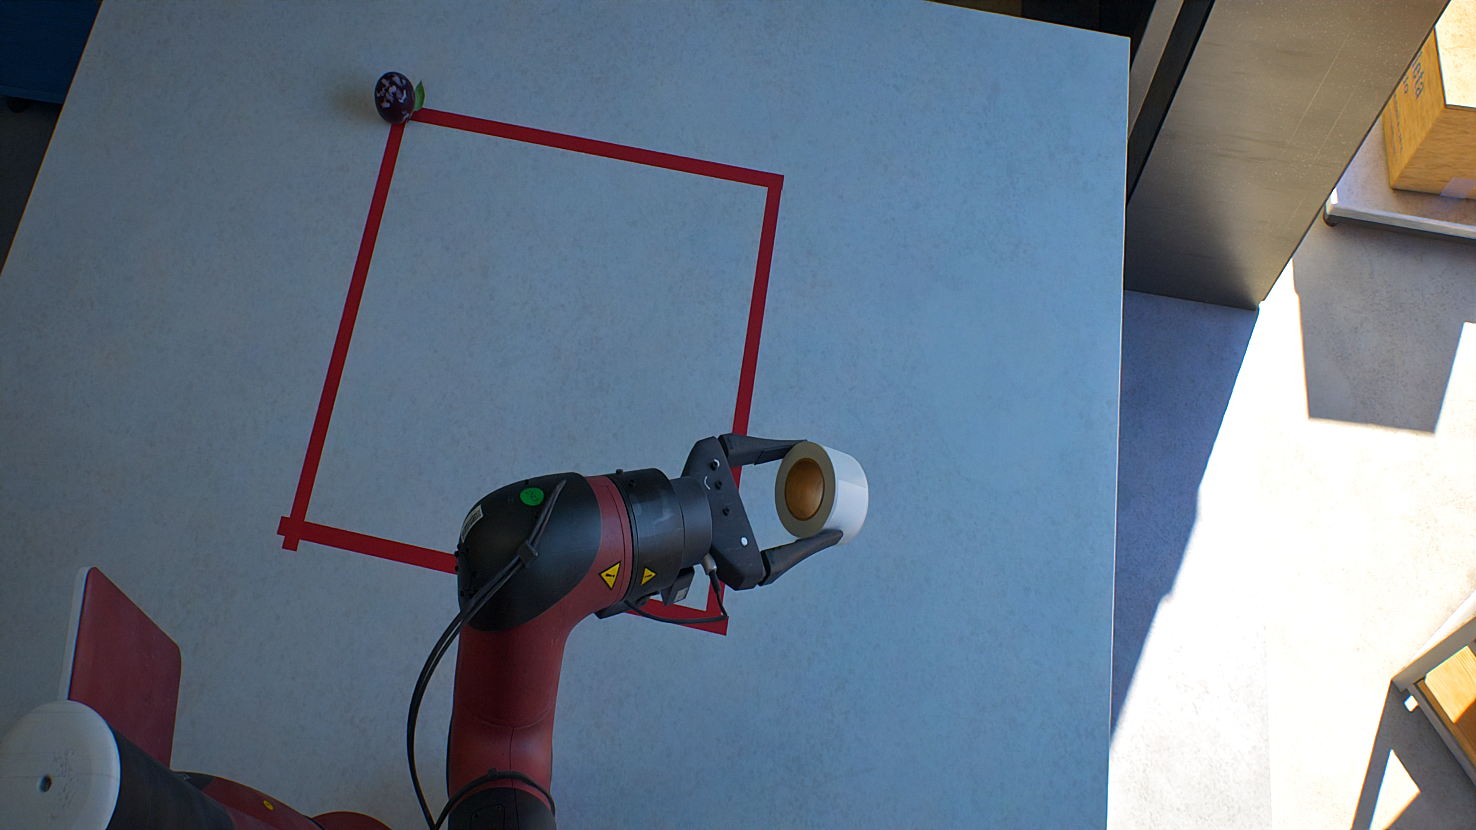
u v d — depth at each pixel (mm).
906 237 1575
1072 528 1446
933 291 1549
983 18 1690
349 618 1402
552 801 983
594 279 1550
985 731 1366
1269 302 2350
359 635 1396
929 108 1641
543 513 942
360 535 1435
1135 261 2280
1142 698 2095
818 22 1686
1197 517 2204
